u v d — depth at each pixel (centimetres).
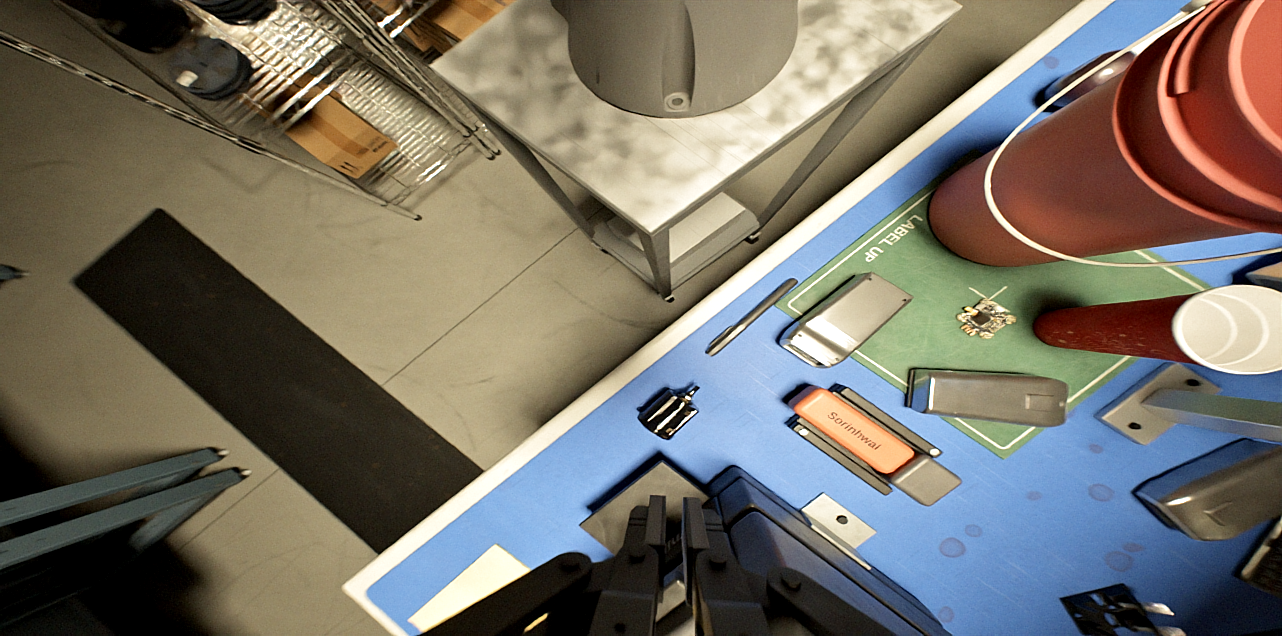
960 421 33.7
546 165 131.7
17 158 152.6
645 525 12.1
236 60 77.0
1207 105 16.2
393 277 134.2
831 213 36.4
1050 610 32.4
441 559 37.5
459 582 37.0
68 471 141.3
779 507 30.9
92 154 149.4
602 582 9.2
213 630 131.9
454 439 128.4
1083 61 35.0
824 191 122.3
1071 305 33.5
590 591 8.8
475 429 127.9
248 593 131.6
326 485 130.5
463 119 111.0
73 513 139.9
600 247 118.7
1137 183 19.6
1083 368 33.1
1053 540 32.7
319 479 130.9
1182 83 16.7
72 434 142.1
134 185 146.7
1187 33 17.2
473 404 128.5
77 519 97.0
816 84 34.8
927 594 33.3
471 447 127.6
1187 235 21.1
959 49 121.3
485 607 7.7
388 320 133.4
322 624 128.5
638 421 36.6
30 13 156.8
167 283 141.4
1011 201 26.2
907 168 35.8
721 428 35.8
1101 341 28.0
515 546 36.9
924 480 29.7
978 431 33.5
